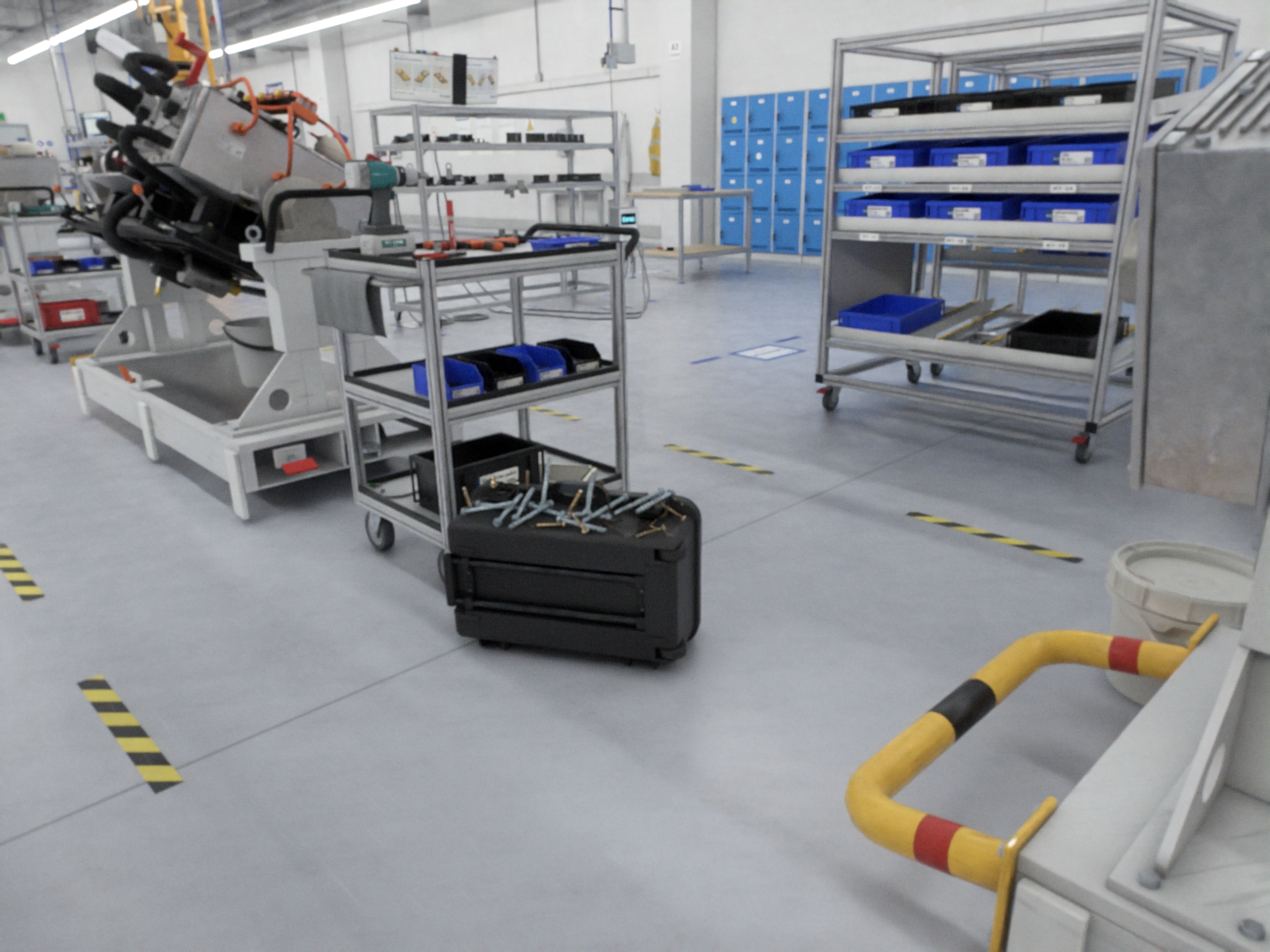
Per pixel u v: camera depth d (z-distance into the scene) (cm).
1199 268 99.2
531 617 200.3
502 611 203.2
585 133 1262.2
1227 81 105.0
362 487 252.0
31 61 1808.2
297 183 294.4
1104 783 119.4
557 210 1335.9
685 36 1039.3
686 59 1046.1
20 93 1807.4
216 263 337.6
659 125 1151.1
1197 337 103.4
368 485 255.1
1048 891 105.6
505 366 237.2
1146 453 116.0
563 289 696.2
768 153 989.4
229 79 1046.9
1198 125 98.0
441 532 223.8
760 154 997.3
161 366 392.0
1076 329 351.0
